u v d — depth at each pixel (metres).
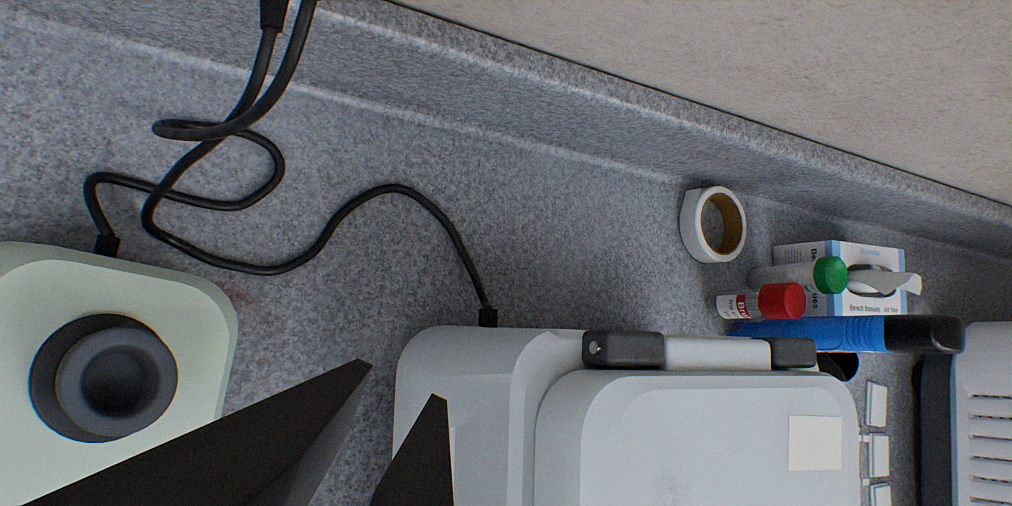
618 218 0.658
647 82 0.548
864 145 0.667
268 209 0.491
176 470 0.055
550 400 0.402
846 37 0.461
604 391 0.395
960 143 0.649
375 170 0.535
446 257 0.560
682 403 0.422
